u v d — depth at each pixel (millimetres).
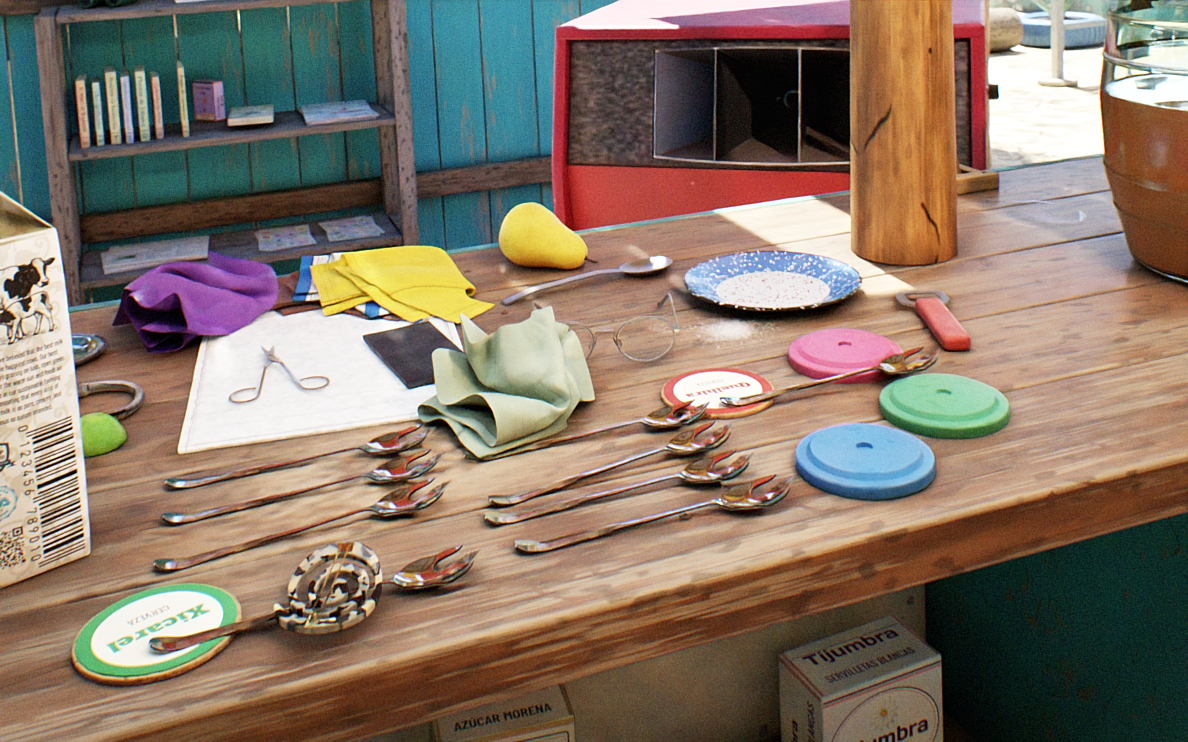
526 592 743
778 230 1438
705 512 824
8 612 752
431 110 4206
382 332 1148
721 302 1167
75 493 799
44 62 3441
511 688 712
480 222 4296
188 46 3923
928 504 822
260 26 3992
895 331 1121
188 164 3953
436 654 695
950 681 1274
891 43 1279
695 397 990
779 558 768
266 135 3660
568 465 898
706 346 1105
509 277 1317
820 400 985
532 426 929
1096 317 1131
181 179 3949
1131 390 979
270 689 668
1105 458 873
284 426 977
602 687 1188
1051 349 1064
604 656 731
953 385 967
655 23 1986
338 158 4113
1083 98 6609
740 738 1245
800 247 1372
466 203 4273
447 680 698
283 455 940
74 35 3809
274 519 842
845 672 1143
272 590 759
